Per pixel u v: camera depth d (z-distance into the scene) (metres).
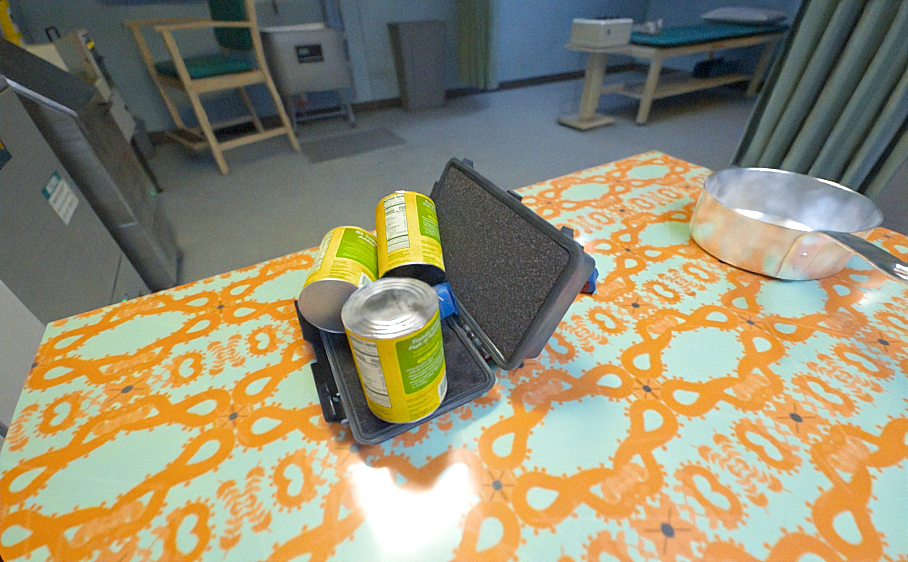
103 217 1.299
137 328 0.458
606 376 0.394
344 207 2.282
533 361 0.411
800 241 0.468
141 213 1.426
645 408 0.364
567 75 5.006
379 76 3.848
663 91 3.541
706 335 0.437
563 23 4.582
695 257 0.558
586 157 2.862
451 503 0.300
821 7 1.622
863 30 1.520
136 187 1.484
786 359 0.408
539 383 0.388
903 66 1.516
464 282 0.430
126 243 1.371
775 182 0.616
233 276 0.537
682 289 0.501
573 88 4.666
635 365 0.404
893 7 1.473
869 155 1.620
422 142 3.180
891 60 1.499
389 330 0.276
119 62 2.880
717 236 0.541
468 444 0.338
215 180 2.627
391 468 0.322
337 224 2.123
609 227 0.628
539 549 0.275
